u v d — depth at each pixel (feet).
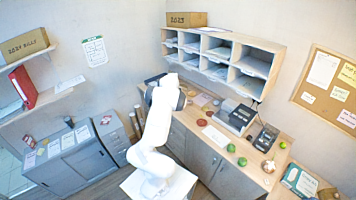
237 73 2.988
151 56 5.315
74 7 2.776
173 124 4.369
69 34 3.059
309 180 2.197
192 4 3.676
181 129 4.062
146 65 5.372
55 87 3.246
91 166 4.415
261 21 2.460
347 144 1.661
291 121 2.773
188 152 4.374
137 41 4.613
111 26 3.762
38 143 3.457
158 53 5.458
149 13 4.327
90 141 3.845
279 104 2.916
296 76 2.341
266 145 2.618
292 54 2.238
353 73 1.318
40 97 2.883
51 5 2.344
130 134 6.586
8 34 1.884
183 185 2.634
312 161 2.487
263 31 2.535
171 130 4.717
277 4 2.009
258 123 3.540
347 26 1.153
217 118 3.593
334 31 1.382
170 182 2.698
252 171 2.444
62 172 3.541
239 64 2.523
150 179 2.097
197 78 5.036
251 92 2.567
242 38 2.416
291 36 2.099
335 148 1.920
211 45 3.176
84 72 3.893
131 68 4.999
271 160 2.433
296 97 2.474
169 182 2.698
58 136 3.789
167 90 2.165
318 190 2.043
